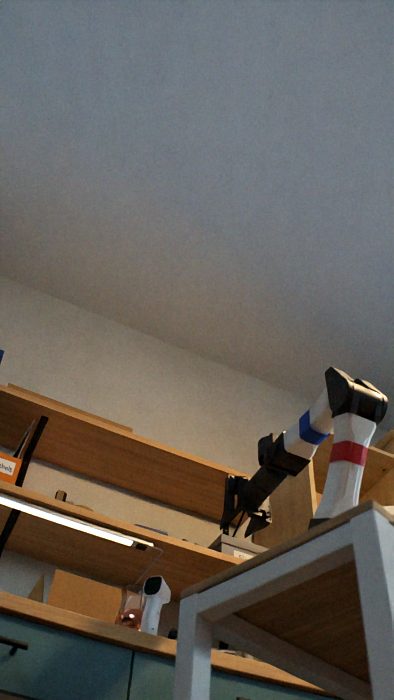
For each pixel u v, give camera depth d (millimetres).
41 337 2565
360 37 2016
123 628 1179
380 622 680
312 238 2520
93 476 2180
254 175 2363
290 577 842
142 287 2720
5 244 2617
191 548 1790
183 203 2456
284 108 2191
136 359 2731
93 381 2523
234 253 2587
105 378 2565
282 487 2240
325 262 2588
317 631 1015
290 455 1326
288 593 938
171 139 2291
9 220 2542
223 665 1213
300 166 2328
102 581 1925
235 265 2624
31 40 2080
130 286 2721
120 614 1335
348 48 2042
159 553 1806
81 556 1844
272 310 2759
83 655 1122
